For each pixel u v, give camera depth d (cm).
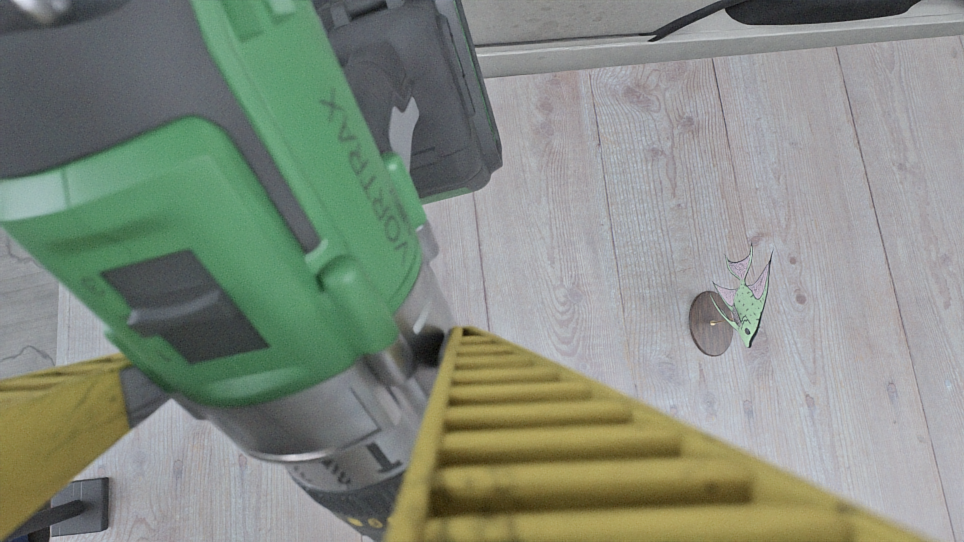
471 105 22.6
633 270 65.4
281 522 60.2
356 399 9.4
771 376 63.2
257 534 59.9
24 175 6.5
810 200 67.0
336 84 8.3
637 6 77.7
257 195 7.1
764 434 62.0
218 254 7.1
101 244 7.0
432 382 11.0
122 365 9.5
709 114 69.1
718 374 63.2
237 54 6.6
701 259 65.7
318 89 7.8
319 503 12.5
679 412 62.4
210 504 60.5
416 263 10.5
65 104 5.9
